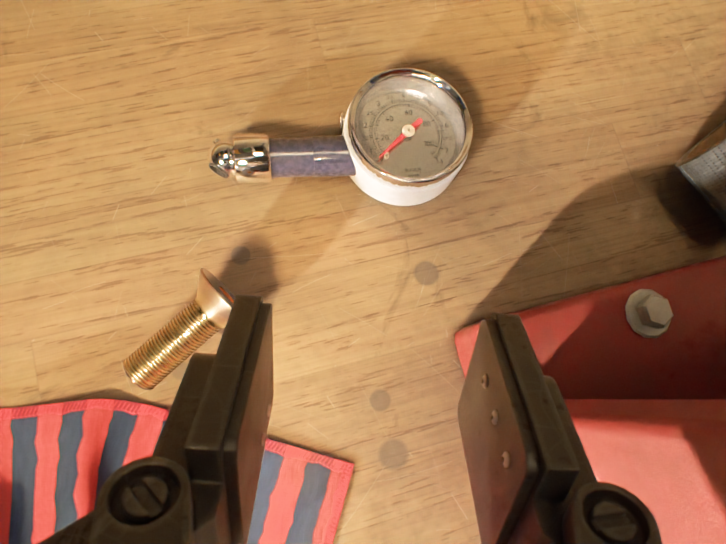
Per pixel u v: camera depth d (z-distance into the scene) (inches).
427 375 8.97
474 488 4.14
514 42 10.60
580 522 2.84
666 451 4.30
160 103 9.35
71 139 9.01
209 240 8.96
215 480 3.07
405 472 8.60
